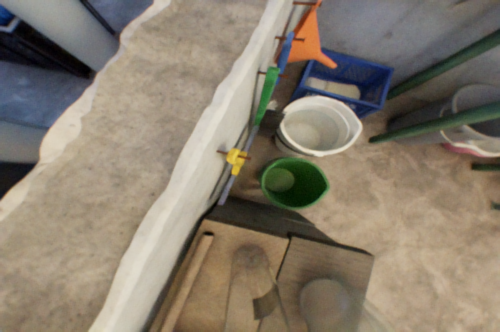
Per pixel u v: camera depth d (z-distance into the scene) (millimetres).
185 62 158
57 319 119
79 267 117
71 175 132
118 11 809
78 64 680
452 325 650
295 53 292
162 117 153
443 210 738
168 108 155
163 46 156
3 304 117
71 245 121
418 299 659
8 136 219
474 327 655
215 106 144
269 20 173
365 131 784
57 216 122
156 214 120
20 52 660
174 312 230
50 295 120
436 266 689
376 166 754
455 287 678
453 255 703
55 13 170
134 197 135
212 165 203
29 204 126
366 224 700
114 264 122
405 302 653
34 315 120
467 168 787
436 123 505
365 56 677
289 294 266
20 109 684
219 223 278
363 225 699
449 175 773
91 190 128
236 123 237
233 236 276
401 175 755
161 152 143
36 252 117
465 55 520
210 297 257
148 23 155
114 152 142
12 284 118
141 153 142
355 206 712
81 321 119
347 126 534
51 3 163
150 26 156
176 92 154
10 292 119
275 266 272
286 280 269
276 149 734
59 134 132
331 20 571
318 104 543
